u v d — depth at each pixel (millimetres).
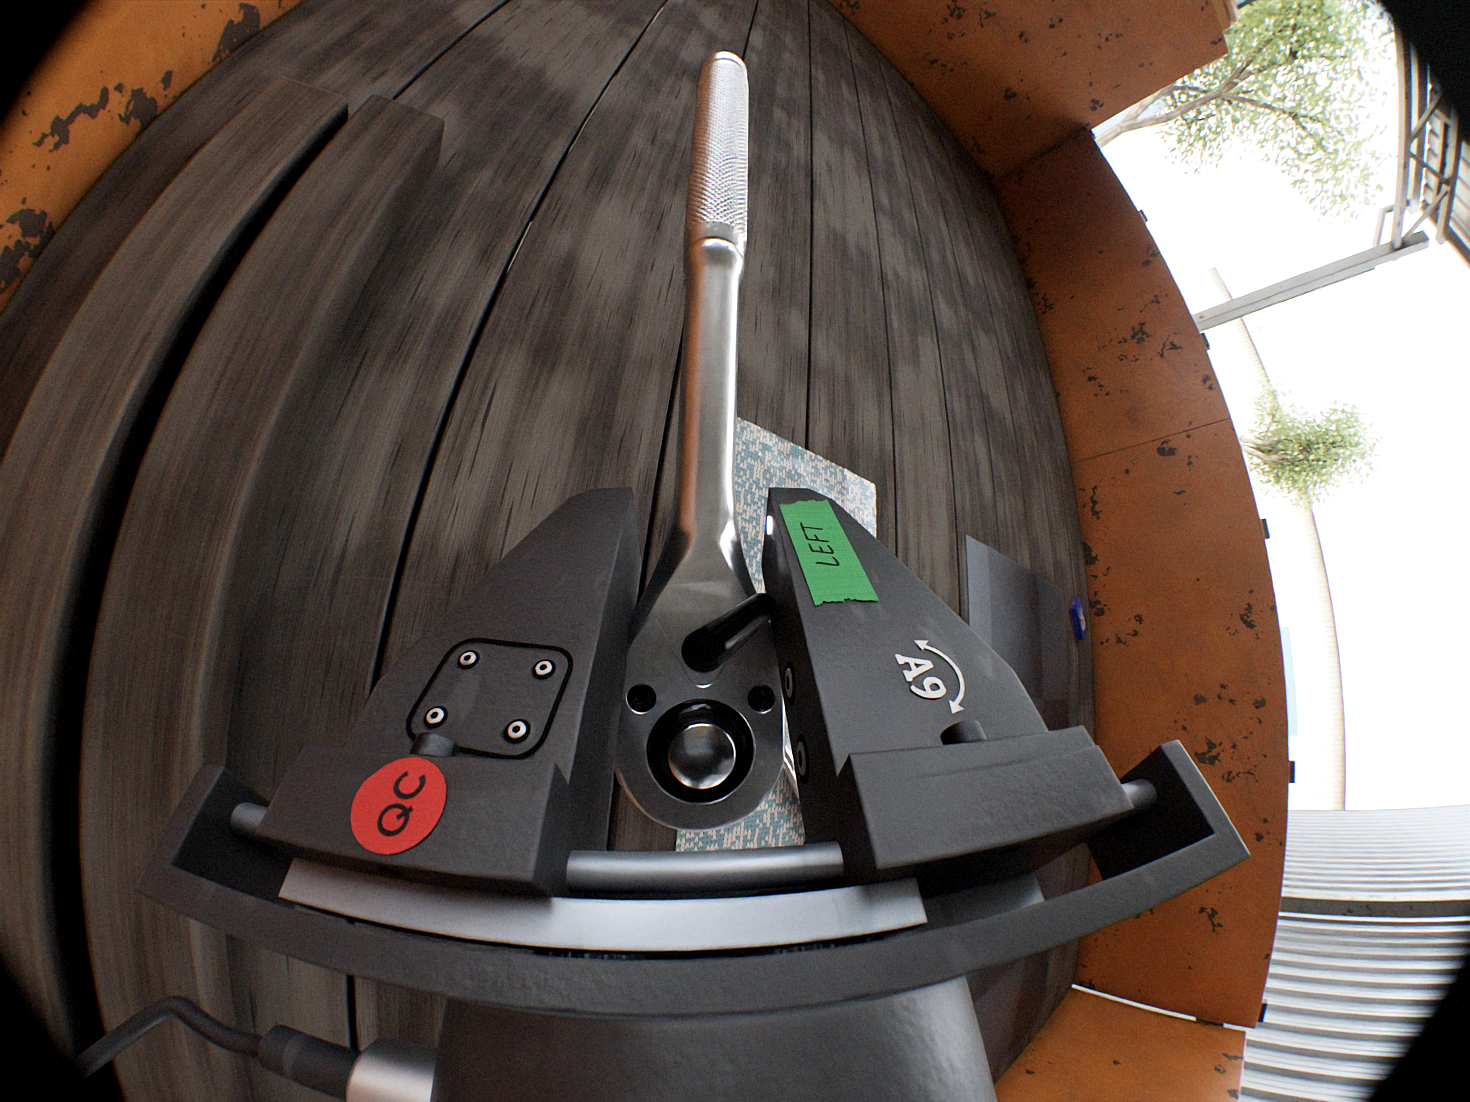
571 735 55
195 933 123
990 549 799
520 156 369
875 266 750
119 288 139
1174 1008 660
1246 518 889
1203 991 627
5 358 109
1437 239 1130
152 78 136
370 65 279
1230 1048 467
